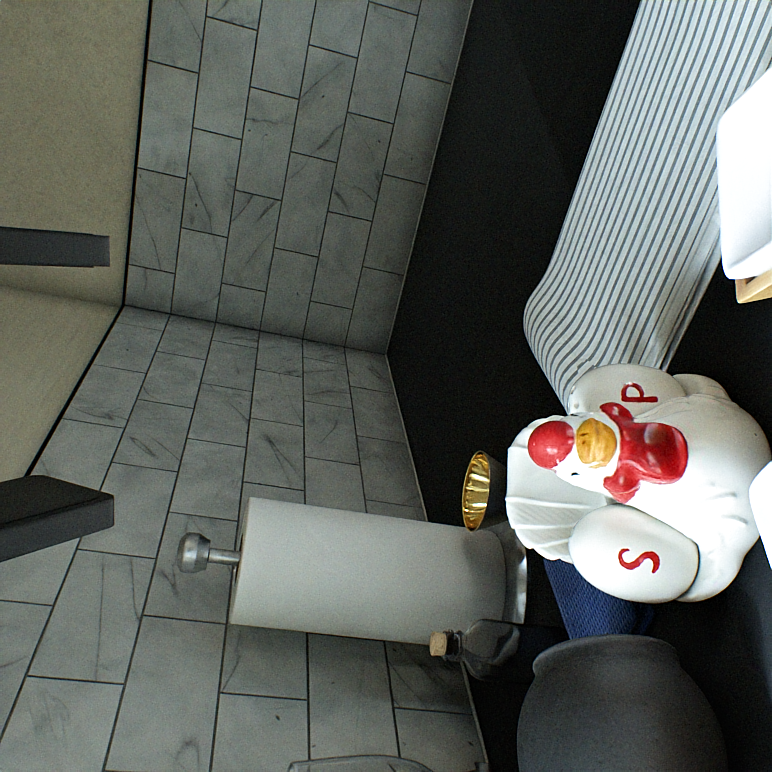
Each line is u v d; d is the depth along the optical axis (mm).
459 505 815
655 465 344
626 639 359
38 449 868
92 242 99
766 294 344
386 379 1265
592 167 604
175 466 893
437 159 1197
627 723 325
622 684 337
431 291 1096
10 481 112
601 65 632
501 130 882
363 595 595
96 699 592
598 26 651
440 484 898
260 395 1102
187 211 1205
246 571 575
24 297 1208
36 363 1036
